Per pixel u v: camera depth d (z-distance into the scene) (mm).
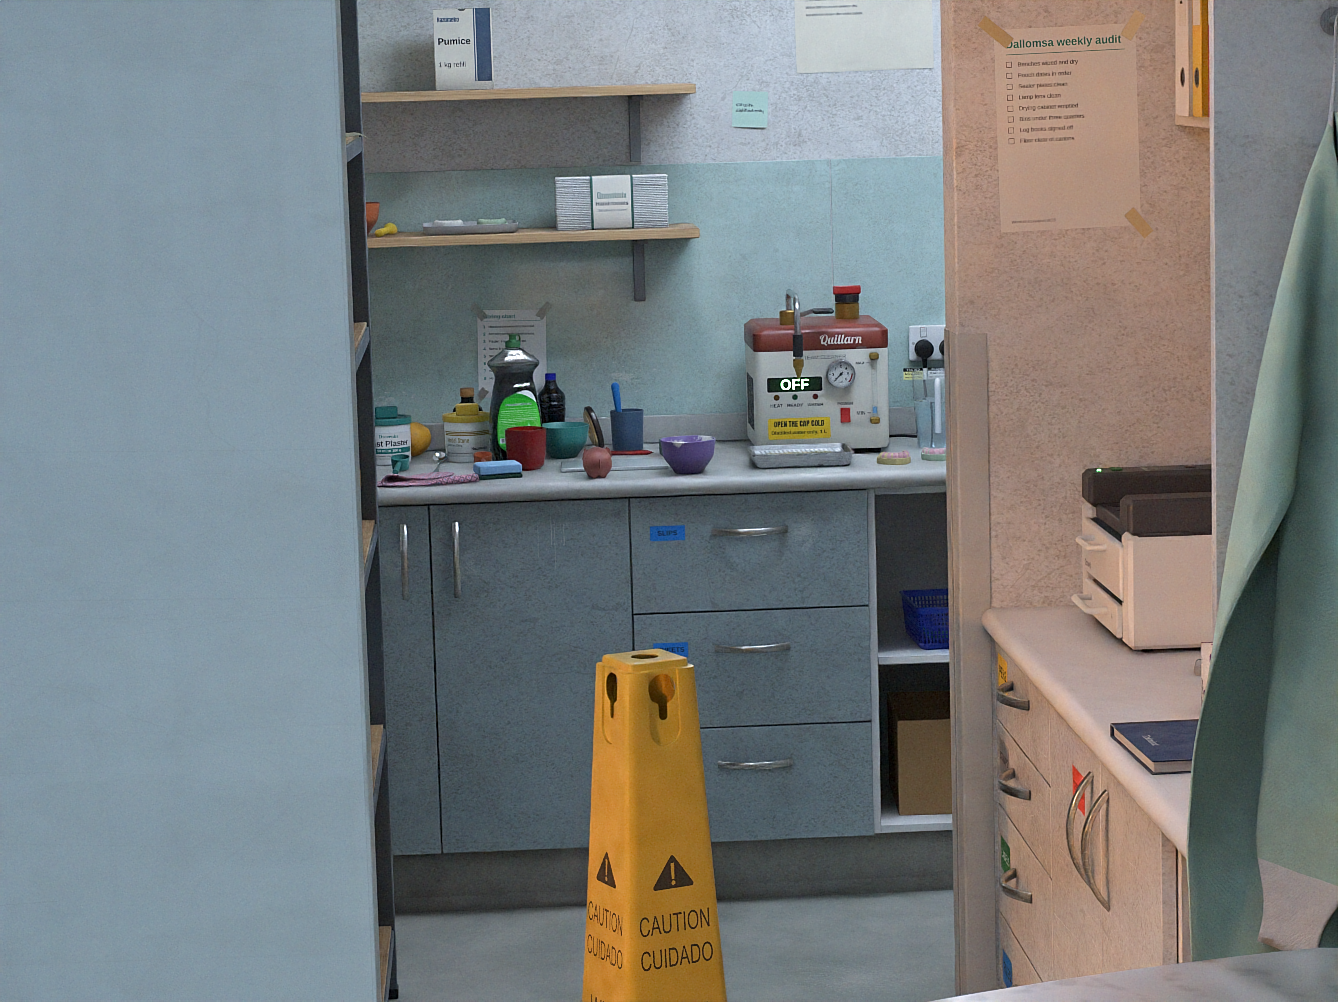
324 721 1359
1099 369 4866
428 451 7050
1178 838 3515
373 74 6960
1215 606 3286
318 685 1357
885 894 6692
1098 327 4857
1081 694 4239
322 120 1326
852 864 6718
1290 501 3191
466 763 6562
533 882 6684
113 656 1350
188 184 1326
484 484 6483
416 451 6947
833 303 7077
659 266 7044
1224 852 3315
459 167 6997
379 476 6652
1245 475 3206
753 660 6568
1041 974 4586
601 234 6809
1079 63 4802
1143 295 4855
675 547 6528
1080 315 4853
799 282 7066
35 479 1339
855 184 7045
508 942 6411
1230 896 3322
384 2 6941
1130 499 4492
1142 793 3715
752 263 7054
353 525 1349
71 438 1337
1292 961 2689
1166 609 4495
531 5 6960
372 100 6745
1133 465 4888
